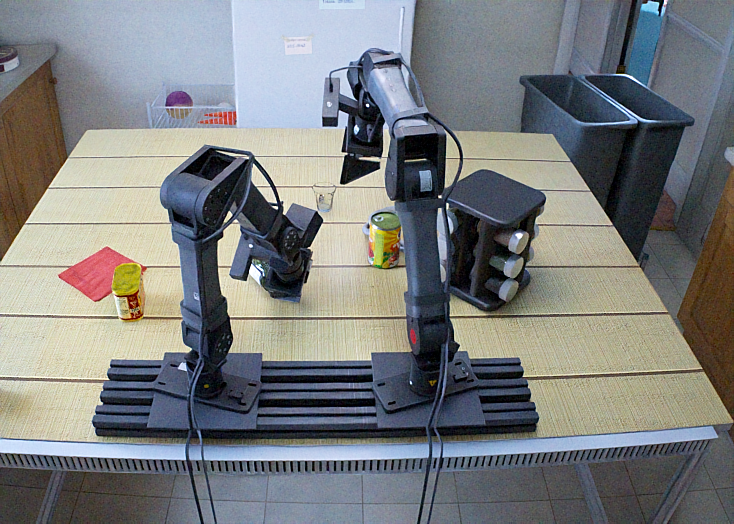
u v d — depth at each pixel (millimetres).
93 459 1089
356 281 1527
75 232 1638
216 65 2865
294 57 2193
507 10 2758
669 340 1399
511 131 3087
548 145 2187
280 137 2134
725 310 2228
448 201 1400
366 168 1353
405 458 1127
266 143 2094
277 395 1174
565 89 2767
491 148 2141
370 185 1899
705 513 1987
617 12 4598
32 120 2671
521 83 2668
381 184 1906
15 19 2690
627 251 1683
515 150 2139
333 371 1231
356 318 1421
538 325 1427
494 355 1344
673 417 1213
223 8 2721
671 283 3036
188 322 1077
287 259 1207
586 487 1829
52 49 2738
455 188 1431
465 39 2830
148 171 1915
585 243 1704
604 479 2107
